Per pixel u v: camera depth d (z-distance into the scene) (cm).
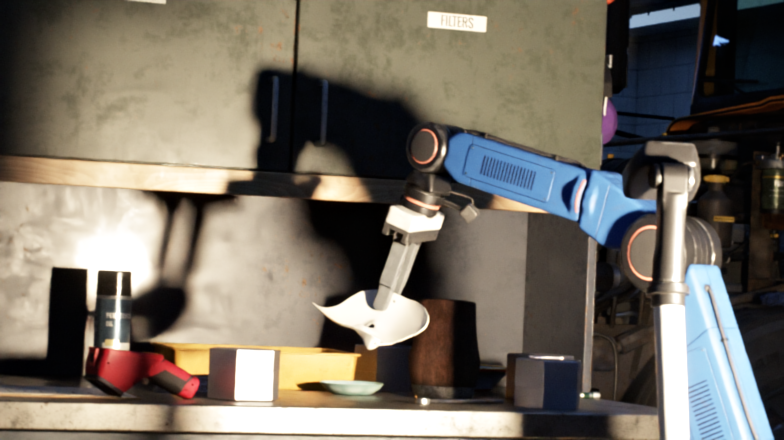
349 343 459.1
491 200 437.6
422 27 432.8
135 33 412.2
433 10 433.7
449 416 384.1
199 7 416.7
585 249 448.6
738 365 339.6
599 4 446.6
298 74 423.6
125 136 411.4
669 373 302.5
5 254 433.6
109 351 368.3
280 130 422.2
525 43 440.7
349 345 459.1
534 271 469.6
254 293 451.8
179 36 415.2
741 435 333.4
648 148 308.6
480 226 469.8
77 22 408.3
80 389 387.4
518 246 473.0
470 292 468.9
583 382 446.9
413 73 432.1
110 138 410.4
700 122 895.7
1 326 433.2
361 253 460.2
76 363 438.5
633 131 1721.2
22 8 404.6
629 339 727.1
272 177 421.4
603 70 446.8
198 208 447.7
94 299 439.9
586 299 447.3
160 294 444.7
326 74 425.6
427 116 433.1
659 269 305.0
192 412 367.6
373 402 396.1
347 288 459.0
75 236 438.6
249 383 381.6
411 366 416.3
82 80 408.6
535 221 470.3
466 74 436.1
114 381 369.5
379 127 429.5
